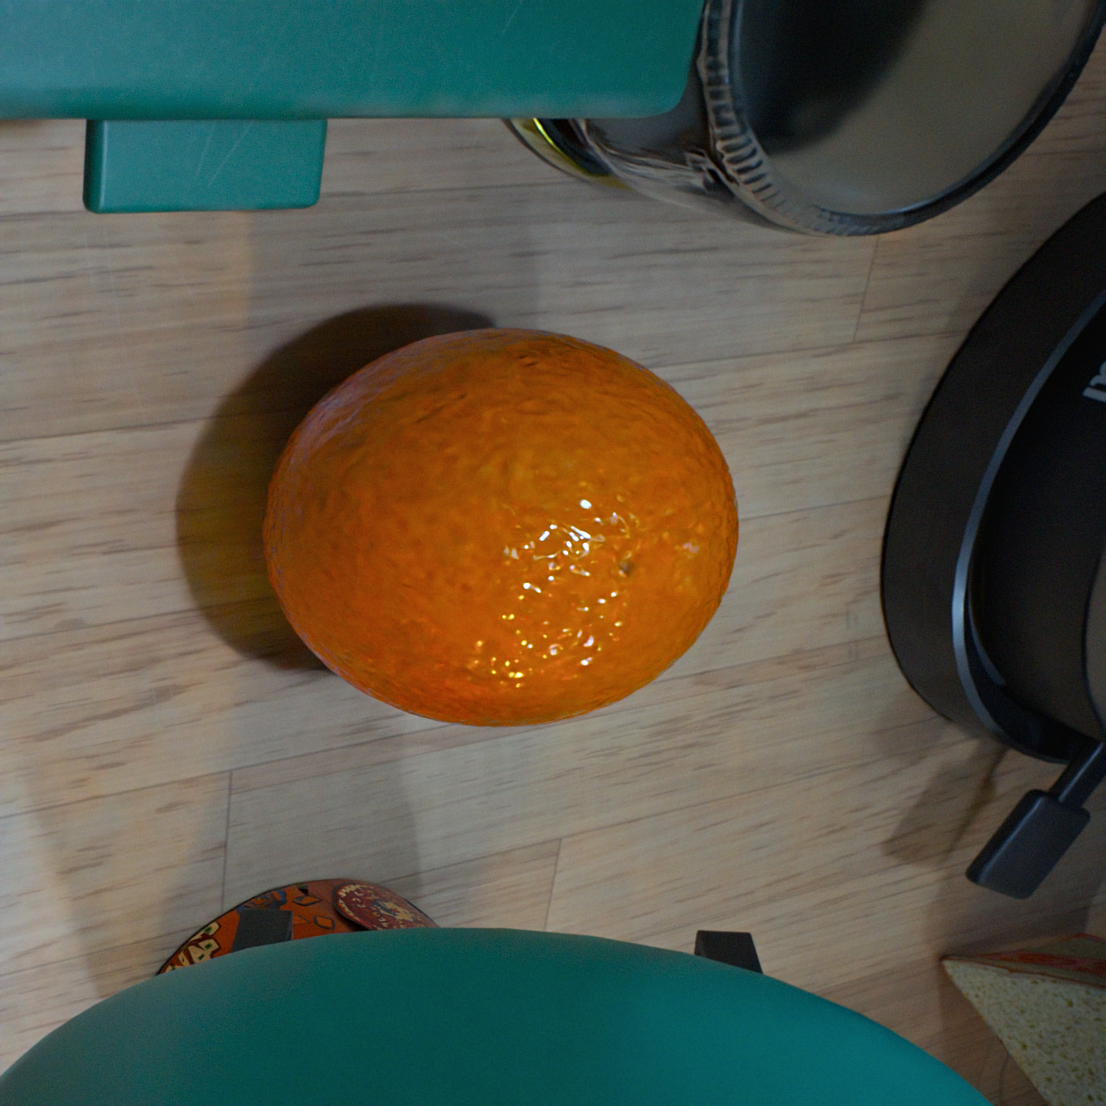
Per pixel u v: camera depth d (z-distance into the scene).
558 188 0.345
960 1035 0.572
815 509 0.422
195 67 0.220
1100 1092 0.498
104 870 0.376
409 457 0.294
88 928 0.382
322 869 0.406
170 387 0.328
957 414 0.414
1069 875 0.554
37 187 0.298
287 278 0.328
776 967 0.506
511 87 0.241
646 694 0.426
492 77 0.239
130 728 0.361
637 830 0.449
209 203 0.235
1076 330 0.398
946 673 0.446
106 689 0.354
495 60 0.238
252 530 0.351
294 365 0.337
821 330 0.394
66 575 0.337
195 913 0.394
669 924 0.474
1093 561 0.403
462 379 0.298
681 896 0.471
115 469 0.331
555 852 0.439
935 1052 0.570
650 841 0.454
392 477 0.295
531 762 0.420
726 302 0.378
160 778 0.371
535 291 0.354
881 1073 0.116
